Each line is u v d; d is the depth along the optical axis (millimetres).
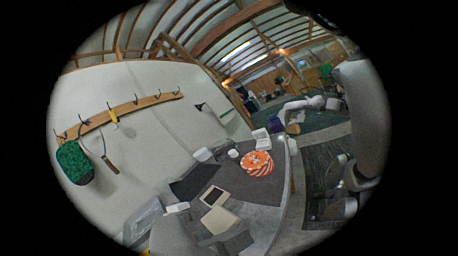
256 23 1365
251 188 199
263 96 6597
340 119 730
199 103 868
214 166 422
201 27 1388
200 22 1143
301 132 1260
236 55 3794
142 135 426
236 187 229
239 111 1422
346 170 95
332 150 566
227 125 1050
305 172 634
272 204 119
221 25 569
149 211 189
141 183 309
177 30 1159
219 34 708
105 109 280
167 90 651
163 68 677
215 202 173
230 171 326
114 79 320
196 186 318
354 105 51
